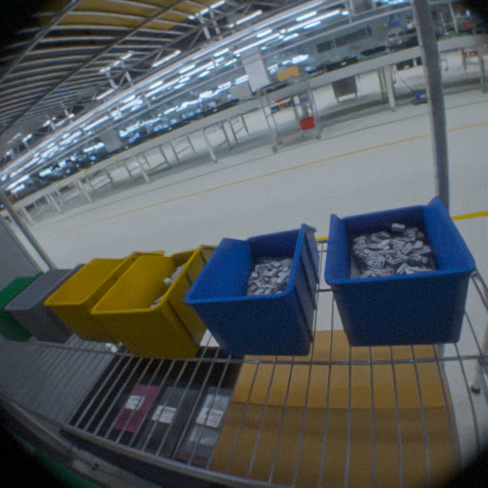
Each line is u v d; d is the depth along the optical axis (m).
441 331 0.289
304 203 2.216
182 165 6.321
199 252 0.473
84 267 0.606
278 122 6.893
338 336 0.634
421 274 0.253
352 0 3.720
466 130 2.361
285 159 3.581
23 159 6.964
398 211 0.456
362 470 0.391
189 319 0.426
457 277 0.240
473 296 0.970
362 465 0.398
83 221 4.973
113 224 3.882
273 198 2.548
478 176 1.646
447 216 0.310
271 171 3.332
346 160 2.740
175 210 3.346
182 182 4.647
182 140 13.655
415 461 0.371
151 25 0.335
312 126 3.867
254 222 2.241
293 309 0.317
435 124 0.390
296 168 3.085
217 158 5.458
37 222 7.913
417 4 0.312
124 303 0.476
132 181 7.140
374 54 4.574
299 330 0.334
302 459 0.438
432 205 0.368
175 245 2.409
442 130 0.391
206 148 7.438
